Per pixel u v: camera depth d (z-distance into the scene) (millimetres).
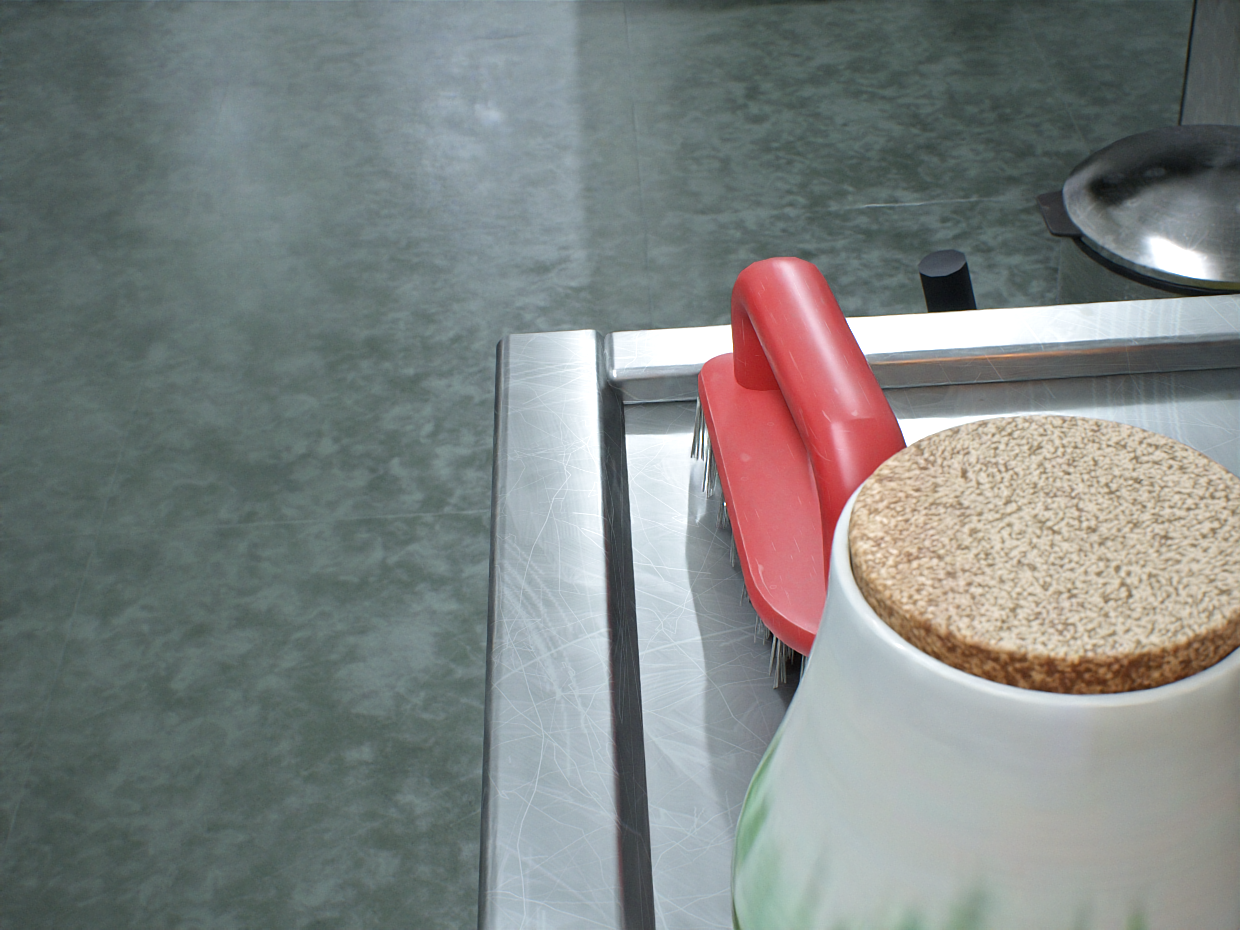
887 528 382
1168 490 386
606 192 2632
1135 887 370
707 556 631
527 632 584
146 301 2465
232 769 1789
